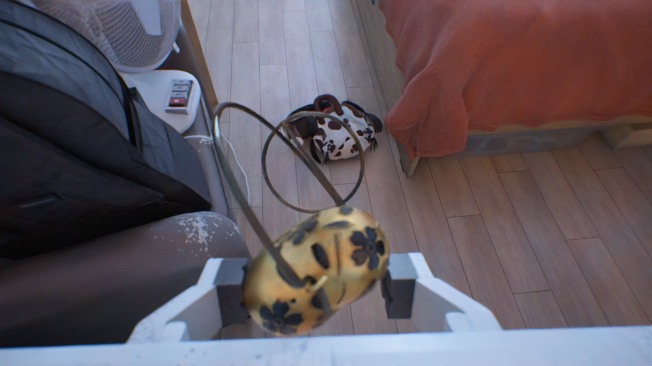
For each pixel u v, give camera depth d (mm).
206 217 567
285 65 1616
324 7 1879
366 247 107
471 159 1352
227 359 79
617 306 1065
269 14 1829
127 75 785
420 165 1329
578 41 859
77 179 451
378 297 1057
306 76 1580
